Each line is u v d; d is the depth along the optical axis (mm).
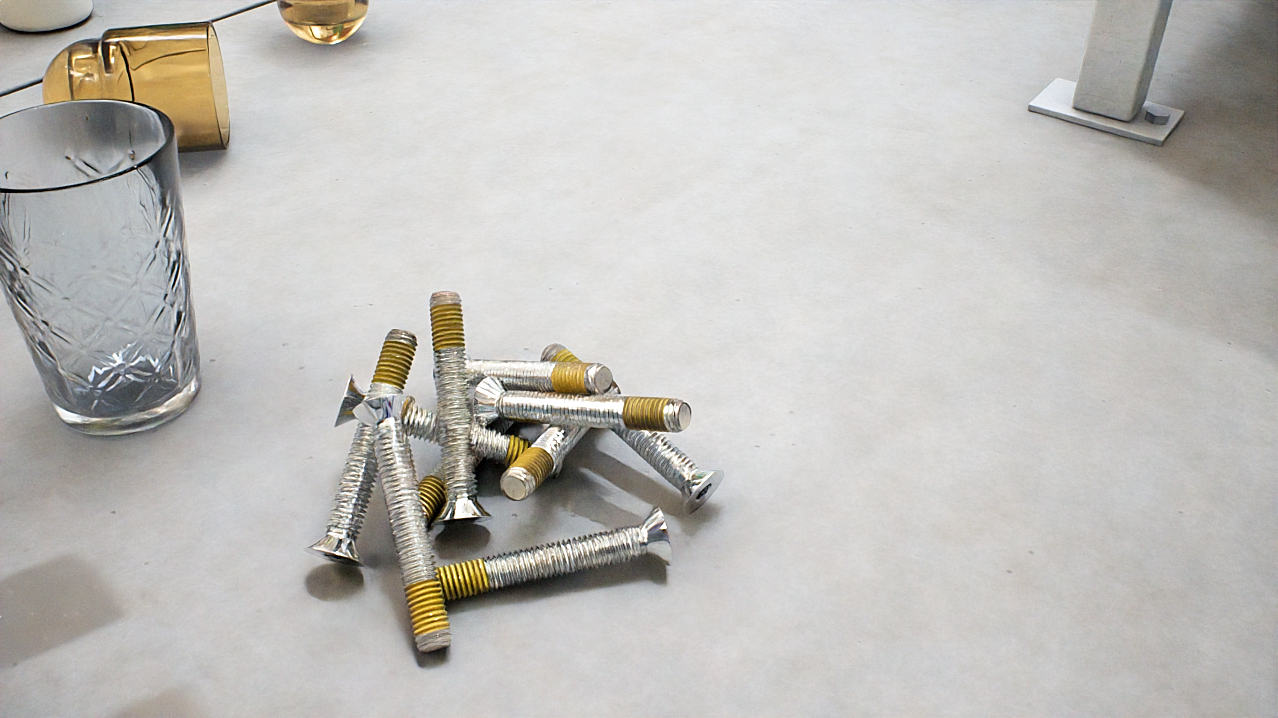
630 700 386
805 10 942
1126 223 666
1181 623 420
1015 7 967
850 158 722
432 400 514
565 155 714
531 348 548
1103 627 417
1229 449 502
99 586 419
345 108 762
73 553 432
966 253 632
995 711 386
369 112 758
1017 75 844
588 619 415
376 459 432
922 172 710
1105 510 468
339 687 387
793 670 399
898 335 566
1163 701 391
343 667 394
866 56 864
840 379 535
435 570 407
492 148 719
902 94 807
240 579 424
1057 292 602
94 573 424
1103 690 394
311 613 413
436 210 653
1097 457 495
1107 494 476
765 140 740
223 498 459
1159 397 531
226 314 564
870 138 747
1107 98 768
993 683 396
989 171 714
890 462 489
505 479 423
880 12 944
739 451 492
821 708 386
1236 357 559
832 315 578
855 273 611
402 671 393
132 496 458
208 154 703
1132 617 422
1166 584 435
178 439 487
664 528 423
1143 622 420
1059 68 858
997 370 545
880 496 472
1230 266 630
